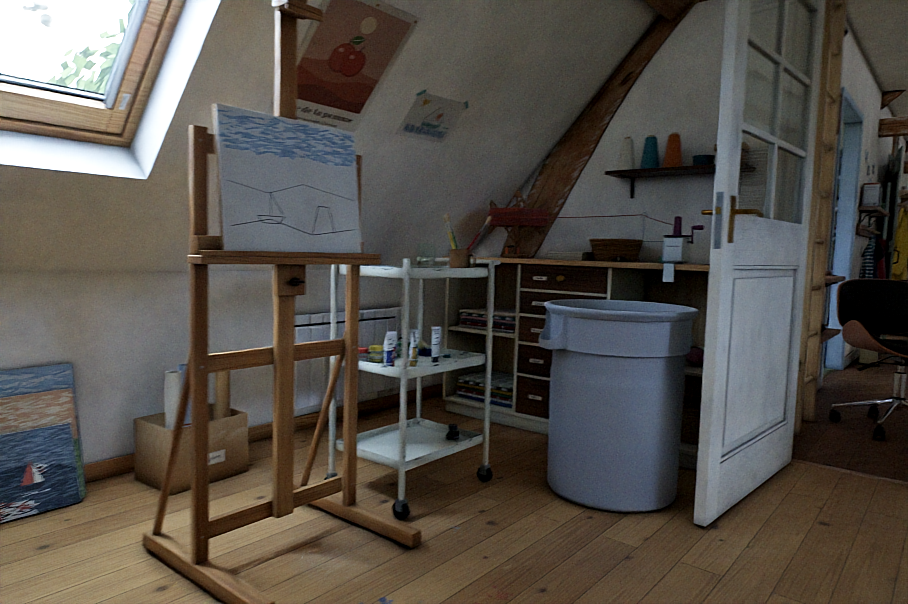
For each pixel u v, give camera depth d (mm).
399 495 2067
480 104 2801
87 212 2078
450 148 2925
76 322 2255
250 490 2287
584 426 2193
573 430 2225
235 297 2741
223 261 1550
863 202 5269
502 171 3337
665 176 3067
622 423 2139
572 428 2228
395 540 1895
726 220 1990
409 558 1816
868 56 4936
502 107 2908
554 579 1722
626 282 2940
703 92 2936
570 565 1802
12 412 2063
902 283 3575
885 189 6811
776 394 2548
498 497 2287
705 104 2933
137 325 2423
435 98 2602
